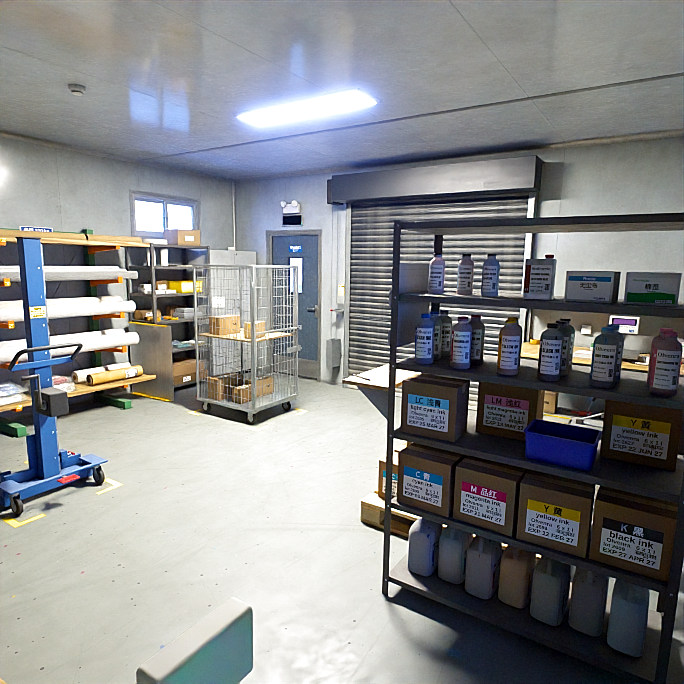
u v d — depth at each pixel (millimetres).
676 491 1783
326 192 6469
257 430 4898
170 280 6587
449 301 2123
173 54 2923
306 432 4864
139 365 5800
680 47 2725
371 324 6295
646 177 4544
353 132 4607
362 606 2412
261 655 2102
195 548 2876
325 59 2960
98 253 5719
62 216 5339
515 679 2001
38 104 3915
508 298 2074
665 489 1798
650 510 1857
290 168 6431
